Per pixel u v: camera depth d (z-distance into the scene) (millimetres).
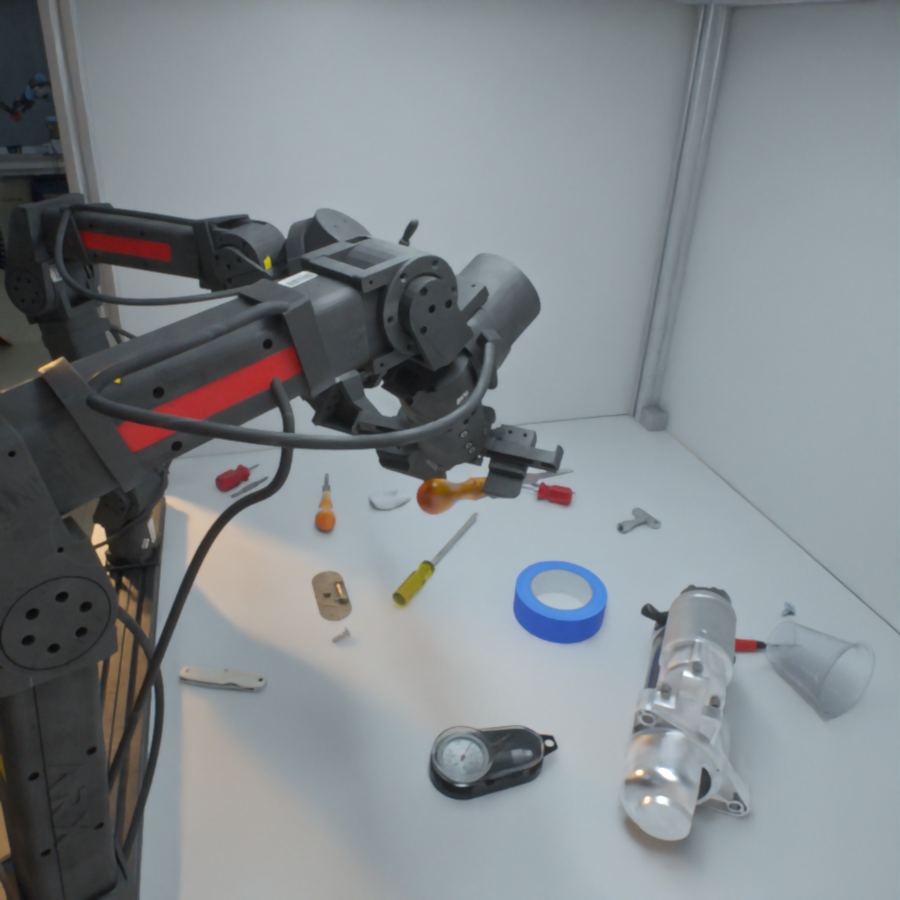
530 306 490
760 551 1055
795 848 645
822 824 667
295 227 654
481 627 894
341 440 311
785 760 732
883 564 922
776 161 1031
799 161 988
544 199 1183
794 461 1065
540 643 873
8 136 4817
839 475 982
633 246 1271
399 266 397
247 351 350
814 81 942
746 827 664
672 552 1046
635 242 1268
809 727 770
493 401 1347
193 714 756
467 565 1001
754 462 1153
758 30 1029
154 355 308
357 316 392
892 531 904
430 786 694
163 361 329
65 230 707
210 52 948
